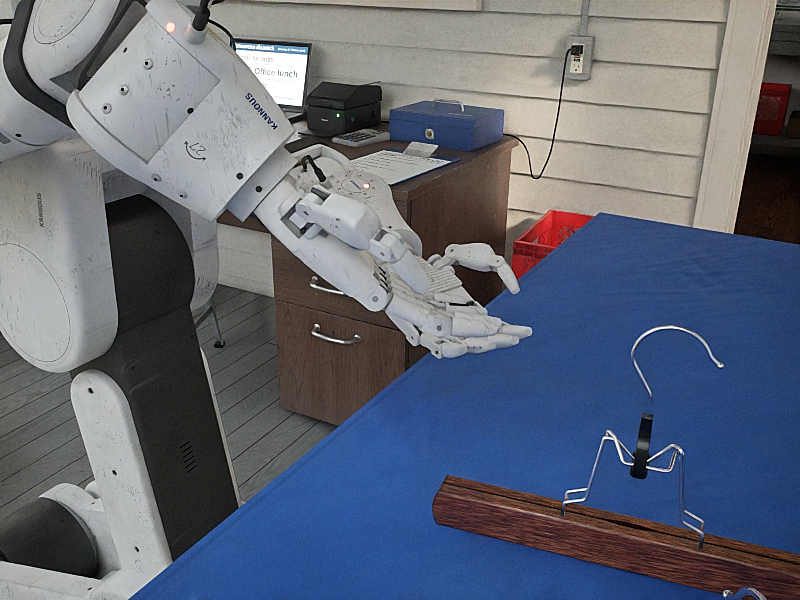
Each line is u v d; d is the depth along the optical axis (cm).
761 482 69.6
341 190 81.5
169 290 85.4
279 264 211.9
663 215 227.3
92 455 89.1
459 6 231.4
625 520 59.5
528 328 68.5
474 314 53.6
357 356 209.7
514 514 60.7
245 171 47.8
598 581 58.3
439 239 205.7
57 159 70.0
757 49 202.2
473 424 77.6
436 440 74.9
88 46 48.9
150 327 85.2
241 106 47.7
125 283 80.1
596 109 226.6
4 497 196.2
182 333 89.1
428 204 195.8
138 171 48.3
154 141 47.9
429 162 206.7
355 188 82.0
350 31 255.4
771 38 472.9
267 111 48.8
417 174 195.5
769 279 113.7
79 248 73.8
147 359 85.0
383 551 60.9
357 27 253.9
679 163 220.6
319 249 49.0
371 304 50.0
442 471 70.4
